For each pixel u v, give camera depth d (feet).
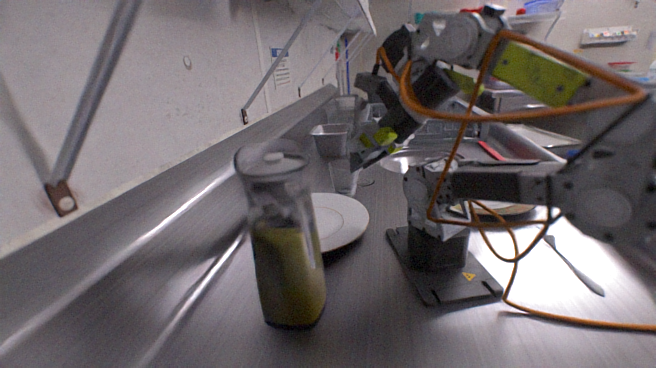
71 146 1.015
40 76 1.087
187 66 1.898
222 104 2.306
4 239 0.982
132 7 0.846
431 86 1.351
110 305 1.126
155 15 1.634
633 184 0.855
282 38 3.671
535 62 0.973
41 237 1.065
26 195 1.043
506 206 2.181
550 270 1.612
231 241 2.010
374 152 1.532
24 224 1.037
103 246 1.167
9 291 0.906
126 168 1.447
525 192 1.131
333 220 2.225
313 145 4.239
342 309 1.461
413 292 1.533
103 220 1.245
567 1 7.813
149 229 1.340
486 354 1.197
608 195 0.901
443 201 1.435
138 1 0.837
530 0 7.925
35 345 0.885
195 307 1.539
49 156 1.115
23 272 0.960
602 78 0.825
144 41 1.558
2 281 0.913
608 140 0.866
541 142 5.675
